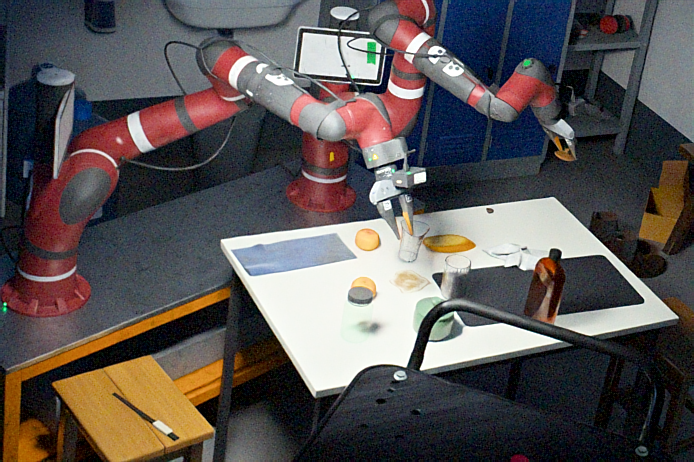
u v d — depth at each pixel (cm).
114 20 471.8
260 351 385.4
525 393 428.3
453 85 352.8
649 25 582.0
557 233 376.3
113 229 369.0
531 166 567.7
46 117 313.5
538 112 364.3
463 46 519.7
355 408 259.9
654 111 589.1
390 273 340.4
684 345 389.7
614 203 560.6
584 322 337.3
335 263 339.7
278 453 379.9
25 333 320.4
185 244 369.1
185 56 507.9
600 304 345.8
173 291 347.9
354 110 316.4
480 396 270.9
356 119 316.0
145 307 339.2
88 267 350.2
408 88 383.5
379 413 259.8
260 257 335.0
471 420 263.4
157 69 503.9
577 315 339.6
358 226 358.5
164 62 504.3
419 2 366.6
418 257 350.1
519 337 325.5
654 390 274.1
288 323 312.2
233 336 347.8
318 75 389.3
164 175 509.1
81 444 338.0
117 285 345.4
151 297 343.6
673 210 532.7
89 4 475.9
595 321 338.7
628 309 347.0
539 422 267.1
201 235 374.9
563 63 550.8
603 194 566.2
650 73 590.0
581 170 583.0
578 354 454.1
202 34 507.9
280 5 476.4
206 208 388.6
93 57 488.3
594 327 336.1
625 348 276.0
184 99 342.9
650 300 353.2
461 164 543.9
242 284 342.5
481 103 351.4
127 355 356.1
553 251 323.7
